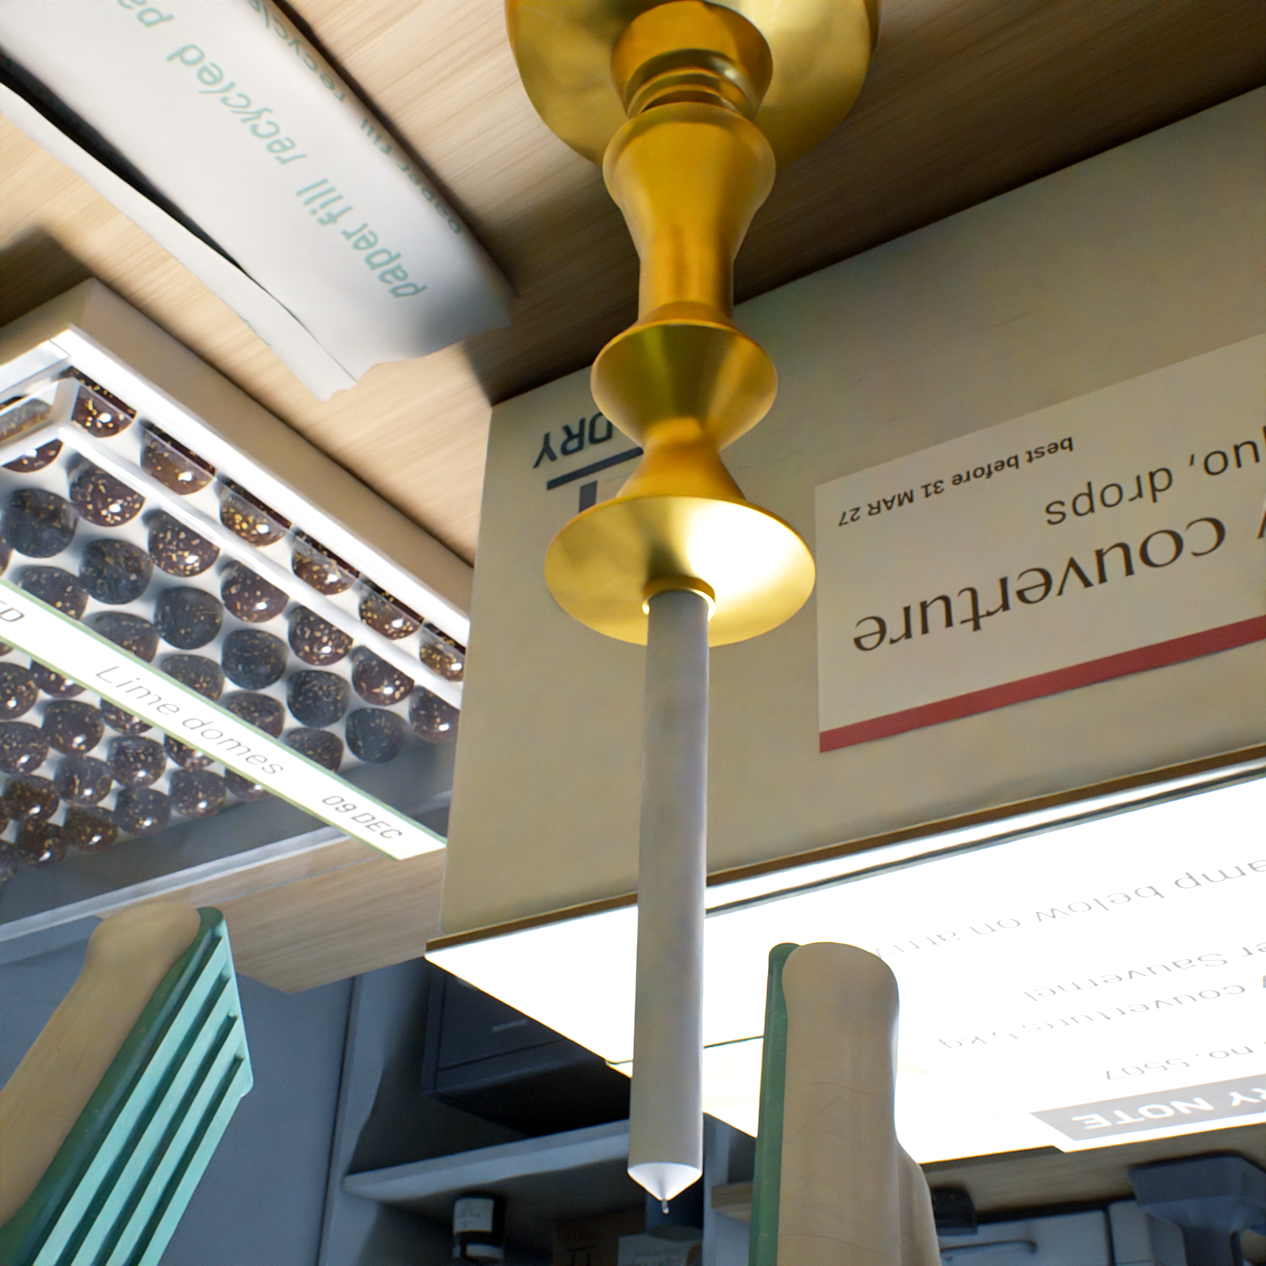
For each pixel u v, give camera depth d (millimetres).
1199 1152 1708
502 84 428
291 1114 2423
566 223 467
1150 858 364
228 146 430
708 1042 474
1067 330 412
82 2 397
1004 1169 1782
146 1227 170
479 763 453
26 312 504
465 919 432
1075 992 430
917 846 369
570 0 390
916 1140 547
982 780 366
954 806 369
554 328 502
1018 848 362
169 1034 172
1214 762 338
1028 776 360
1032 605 379
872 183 451
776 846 389
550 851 425
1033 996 433
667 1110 265
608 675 442
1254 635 346
